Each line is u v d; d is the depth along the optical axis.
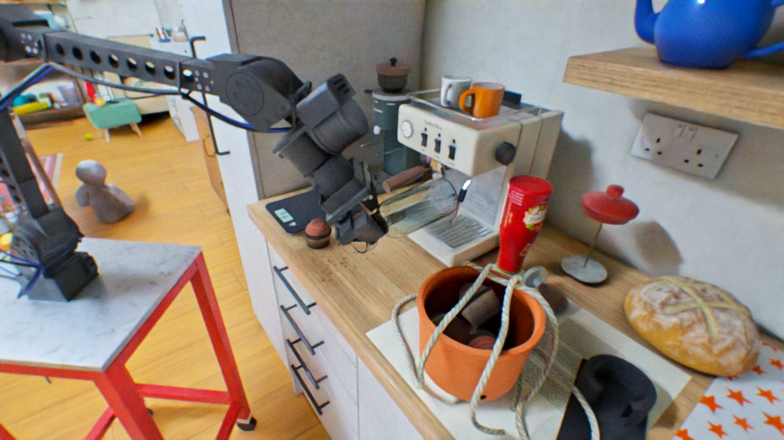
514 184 0.709
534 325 0.534
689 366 0.599
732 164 0.652
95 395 1.533
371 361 0.629
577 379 0.592
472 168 0.691
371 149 1.226
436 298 0.616
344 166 0.488
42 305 0.794
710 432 0.532
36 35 0.486
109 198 2.509
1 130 0.615
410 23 1.097
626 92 0.554
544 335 0.673
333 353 0.933
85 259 0.827
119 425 1.433
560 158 0.907
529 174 0.817
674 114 0.697
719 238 0.699
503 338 0.477
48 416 1.457
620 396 0.568
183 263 0.917
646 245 0.808
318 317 0.949
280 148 0.468
